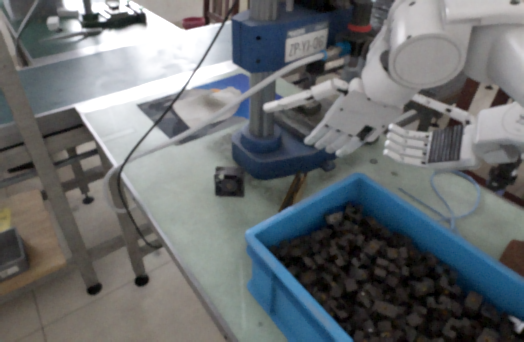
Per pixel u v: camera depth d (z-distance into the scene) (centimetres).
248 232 51.4
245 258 63.0
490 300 48.3
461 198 73.8
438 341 41.8
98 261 153.9
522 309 45.1
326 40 70.0
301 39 66.2
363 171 81.1
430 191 75.6
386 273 50.8
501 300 47.0
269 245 54.8
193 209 72.6
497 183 98.4
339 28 70.5
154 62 132.2
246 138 77.6
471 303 45.8
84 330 130.2
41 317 134.4
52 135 109.3
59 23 170.2
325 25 67.9
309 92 53.2
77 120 109.4
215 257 63.3
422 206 72.2
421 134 73.7
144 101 108.8
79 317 134.2
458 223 68.5
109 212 176.7
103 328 130.7
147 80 120.2
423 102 73.6
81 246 127.0
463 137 66.5
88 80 121.0
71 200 183.8
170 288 143.1
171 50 141.3
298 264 55.4
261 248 49.1
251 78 71.3
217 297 57.2
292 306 48.0
